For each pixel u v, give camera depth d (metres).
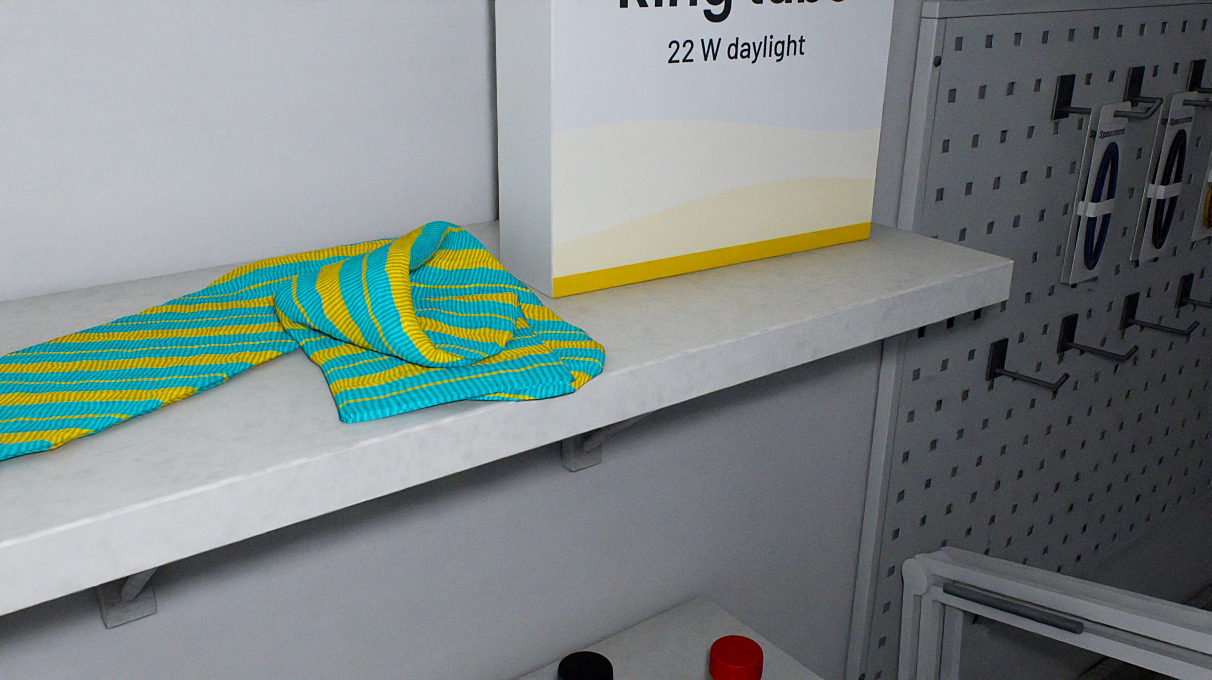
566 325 0.439
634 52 0.466
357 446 0.346
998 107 0.855
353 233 0.565
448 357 0.379
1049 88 0.891
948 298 0.526
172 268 0.513
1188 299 1.157
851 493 0.918
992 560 0.833
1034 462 1.069
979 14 0.805
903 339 0.869
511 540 0.696
